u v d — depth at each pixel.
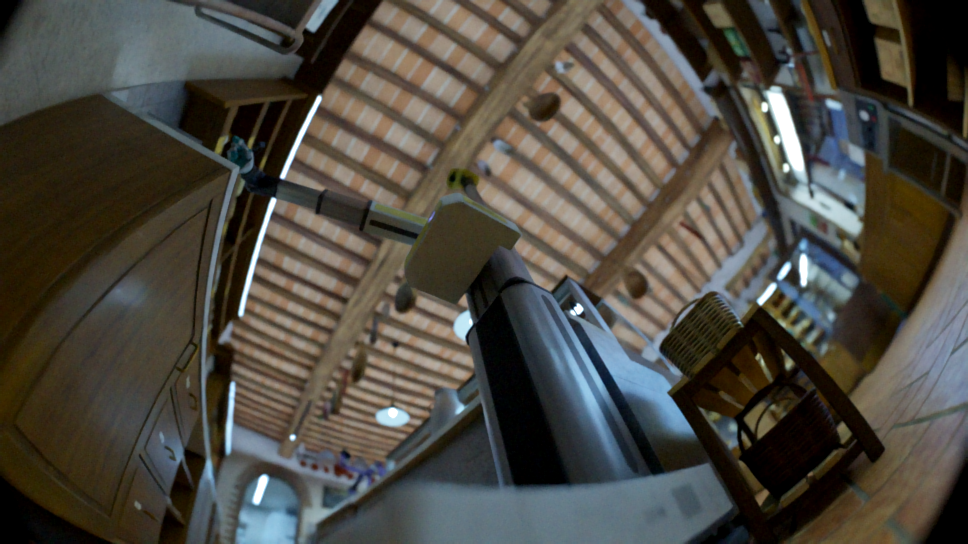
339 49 1.703
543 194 3.198
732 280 4.024
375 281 2.997
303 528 3.788
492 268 1.042
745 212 3.731
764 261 4.456
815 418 0.339
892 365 0.540
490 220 0.976
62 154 0.191
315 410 4.507
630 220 3.450
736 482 0.391
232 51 0.899
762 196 2.938
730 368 0.696
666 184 3.258
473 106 2.507
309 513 4.114
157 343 0.458
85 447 0.163
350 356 3.944
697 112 2.897
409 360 4.148
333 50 1.697
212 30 0.679
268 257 3.031
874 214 1.011
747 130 2.435
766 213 3.132
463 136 2.431
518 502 0.189
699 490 0.298
